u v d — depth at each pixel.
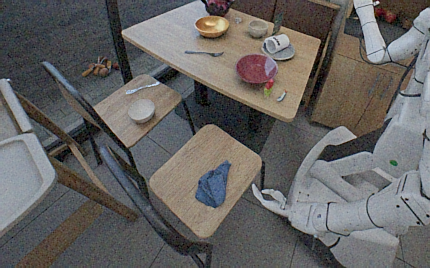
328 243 0.595
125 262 0.542
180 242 0.261
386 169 0.566
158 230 0.254
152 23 1.029
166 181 0.557
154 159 0.907
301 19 1.733
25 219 0.592
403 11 1.494
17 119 0.368
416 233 0.763
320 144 0.993
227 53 0.963
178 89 1.439
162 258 0.559
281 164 1.100
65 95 0.479
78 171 0.705
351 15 1.324
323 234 0.418
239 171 0.679
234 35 1.129
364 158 0.651
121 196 0.679
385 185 0.754
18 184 0.298
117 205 0.554
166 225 0.264
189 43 0.959
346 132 1.039
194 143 0.736
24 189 0.293
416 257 0.681
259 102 0.730
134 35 0.891
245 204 0.834
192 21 1.158
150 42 0.882
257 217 0.783
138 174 0.503
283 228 0.753
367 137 0.721
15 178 0.303
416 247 0.711
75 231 0.447
